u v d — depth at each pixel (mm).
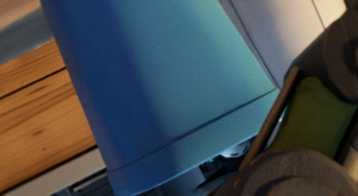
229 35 273
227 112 263
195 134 258
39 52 1068
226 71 266
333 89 127
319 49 129
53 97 1064
